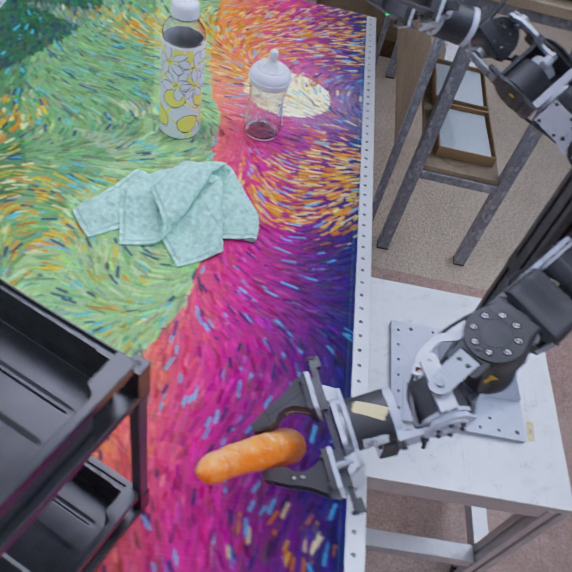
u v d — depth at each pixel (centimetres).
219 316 86.6
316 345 86.6
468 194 232.2
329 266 96.3
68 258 88.1
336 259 97.5
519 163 173.9
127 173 101.0
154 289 87.5
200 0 139.7
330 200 105.9
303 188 106.5
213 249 92.4
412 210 220.7
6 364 47.4
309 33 139.4
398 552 132.0
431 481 105.4
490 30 89.7
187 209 94.6
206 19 135.1
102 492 67.0
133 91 114.7
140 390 47.5
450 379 62.4
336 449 64.1
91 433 45.8
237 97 119.4
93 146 103.5
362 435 63.4
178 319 85.1
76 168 99.6
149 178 98.5
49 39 120.0
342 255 98.3
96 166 100.7
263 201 102.7
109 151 103.4
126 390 48.4
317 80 128.1
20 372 47.2
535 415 117.8
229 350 83.5
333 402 65.5
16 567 61.3
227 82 121.9
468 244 199.7
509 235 221.9
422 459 107.7
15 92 108.4
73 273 86.7
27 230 89.9
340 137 117.5
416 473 105.9
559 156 259.2
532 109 89.9
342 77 130.6
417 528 148.8
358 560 69.5
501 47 90.7
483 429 112.6
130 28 127.5
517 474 109.3
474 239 197.8
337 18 146.1
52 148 101.4
